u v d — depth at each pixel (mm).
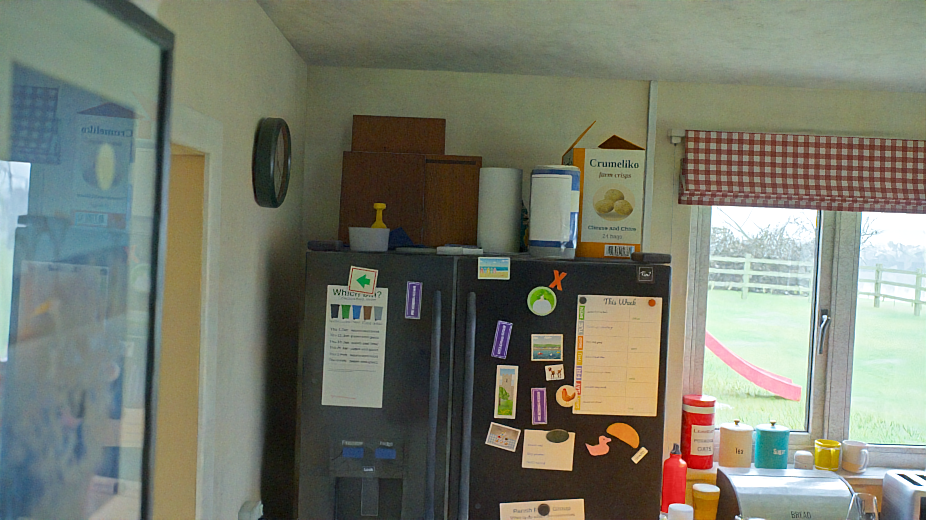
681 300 2958
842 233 3080
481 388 2214
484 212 2414
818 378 3116
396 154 2802
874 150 2896
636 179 2483
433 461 2160
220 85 1759
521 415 2221
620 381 2223
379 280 2194
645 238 2928
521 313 2209
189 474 1680
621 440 2231
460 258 2201
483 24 2207
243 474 2123
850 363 3104
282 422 2662
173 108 1395
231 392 1961
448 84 2900
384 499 2326
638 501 2240
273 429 2511
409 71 2894
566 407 2223
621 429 2216
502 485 2227
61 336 515
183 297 1664
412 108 2900
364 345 2199
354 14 2156
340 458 2208
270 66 2265
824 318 3073
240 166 1965
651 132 2912
